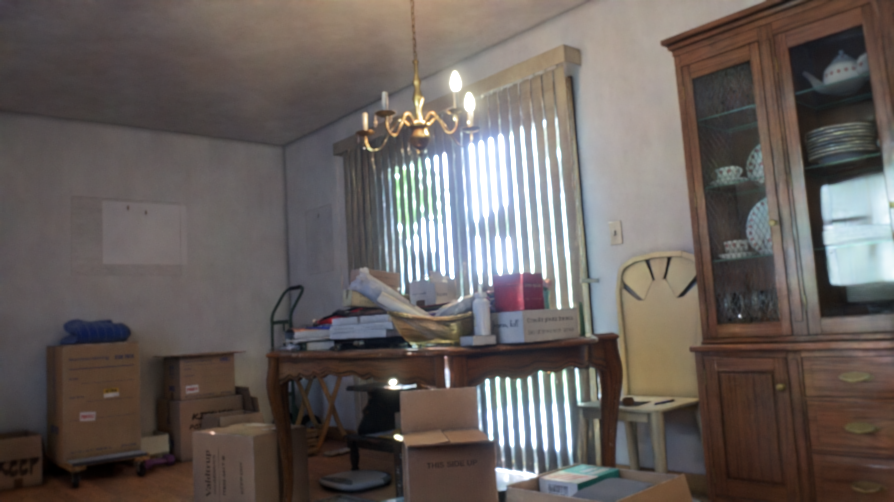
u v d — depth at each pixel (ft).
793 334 8.085
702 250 8.981
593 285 11.796
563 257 11.847
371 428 13.570
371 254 16.072
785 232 8.168
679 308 10.394
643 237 11.088
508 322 7.799
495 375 7.839
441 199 14.287
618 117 11.502
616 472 6.226
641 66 11.192
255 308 18.915
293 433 10.951
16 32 11.720
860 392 7.323
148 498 12.168
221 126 17.846
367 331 8.594
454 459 5.828
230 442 10.615
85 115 16.262
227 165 18.901
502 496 10.401
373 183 16.086
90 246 16.398
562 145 11.943
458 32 12.991
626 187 11.352
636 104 11.247
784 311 8.171
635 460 10.774
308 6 11.561
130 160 17.245
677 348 10.335
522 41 13.171
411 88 15.691
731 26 8.694
